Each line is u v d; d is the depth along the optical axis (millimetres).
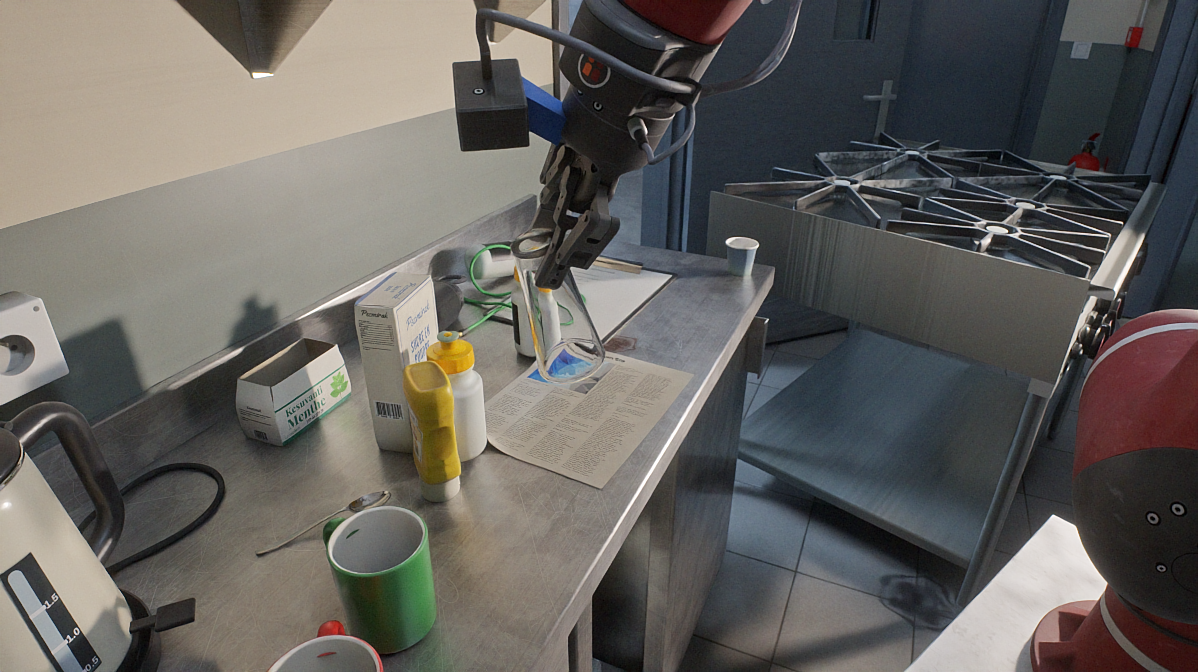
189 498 725
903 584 1767
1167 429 345
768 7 2285
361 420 862
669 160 2483
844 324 3060
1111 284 1238
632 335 1076
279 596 610
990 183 1847
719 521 1504
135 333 749
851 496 1821
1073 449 2289
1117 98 3333
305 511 711
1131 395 403
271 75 844
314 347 895
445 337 732
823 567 1824
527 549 668
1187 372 343
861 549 1882
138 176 719
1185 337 439
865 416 2162
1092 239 1417
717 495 1410
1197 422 329
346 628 581
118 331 731
